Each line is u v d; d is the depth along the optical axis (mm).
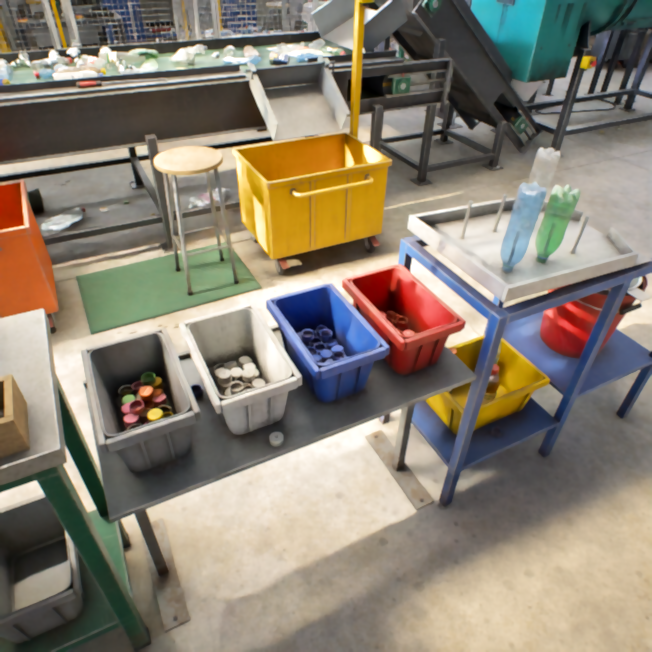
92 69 2684
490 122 4053
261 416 1117
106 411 1045
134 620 1258
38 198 3339
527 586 1494
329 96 2713
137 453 1006
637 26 4116
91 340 2321
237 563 1533
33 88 2345
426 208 3438
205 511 1665
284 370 1117
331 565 1533
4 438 784
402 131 4676
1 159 2370
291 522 1640
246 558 1545
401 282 1418
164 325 2414
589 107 5382
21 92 2318
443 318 1283
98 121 2462
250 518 1648
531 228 1496
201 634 1380
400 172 3918
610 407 2052
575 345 1769
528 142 4064
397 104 3156
